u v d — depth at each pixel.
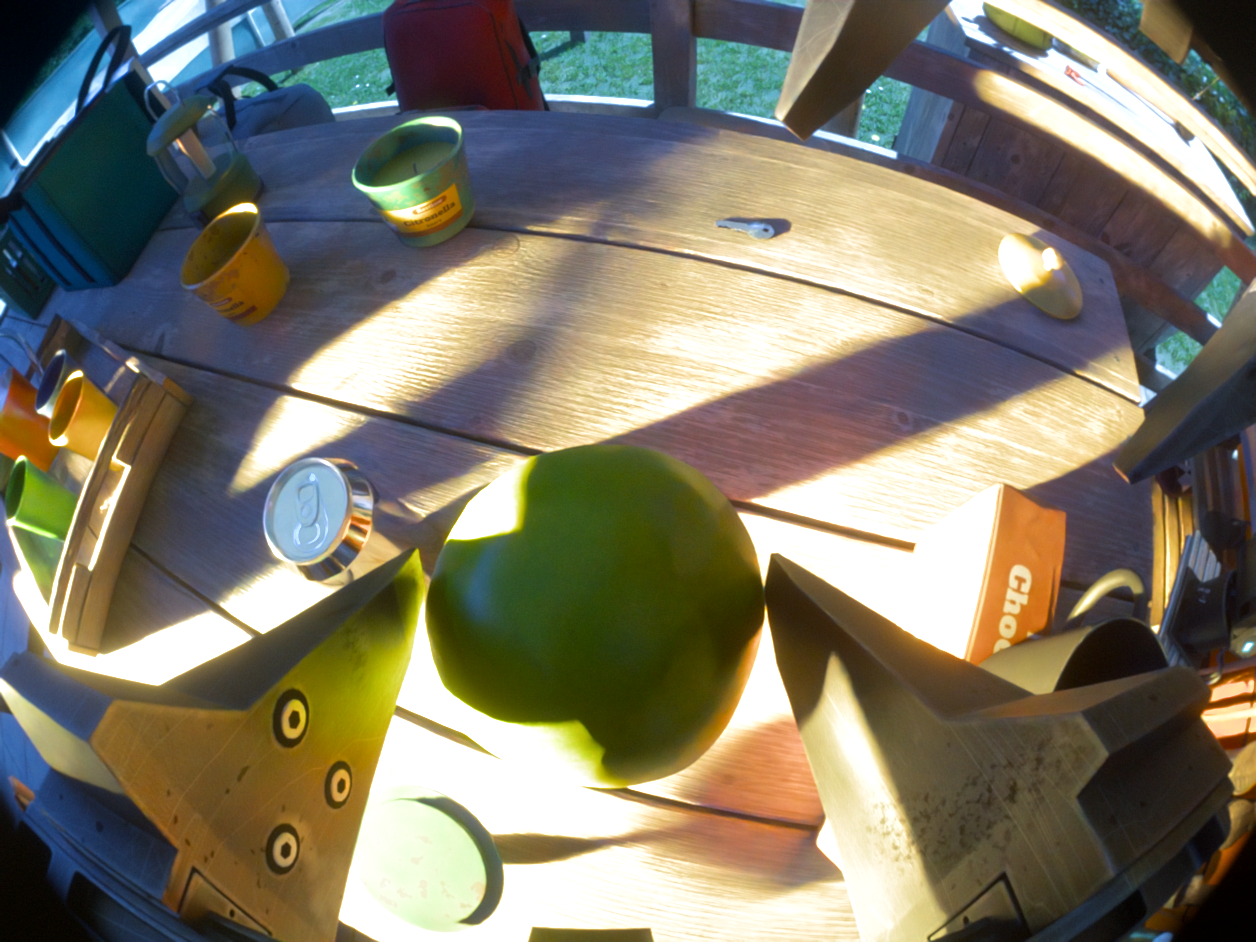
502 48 0.670
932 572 0.294
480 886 0.248
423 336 0.425
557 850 0.289
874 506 0.357
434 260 0.455
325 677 0.067
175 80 1.807
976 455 0.364
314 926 0.051
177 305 0.480
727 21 0.712
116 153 0.406
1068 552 0.332
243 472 0.393
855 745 0.072
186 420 0.418
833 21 0.057
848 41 0.060
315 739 0.063
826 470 0.368
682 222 0.453
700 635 0.088
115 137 0.389
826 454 0.372
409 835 0.260
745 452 0.375
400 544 0.285
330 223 0.491
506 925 0.268
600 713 0.081
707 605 0.090
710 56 1.774
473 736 0.092
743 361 0.400
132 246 0.515
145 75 0.386
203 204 0.459
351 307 0.444
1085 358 0.390
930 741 0.055
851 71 0.067
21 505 0.281
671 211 0.458
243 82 0.932
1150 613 0.303
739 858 0.282
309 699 0.063
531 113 0.532
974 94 0.661
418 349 0.421
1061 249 0.438
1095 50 0.420
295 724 0.058
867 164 0.479
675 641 0.086
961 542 0.266
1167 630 0.276
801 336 0.406
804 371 0.395
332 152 0.547
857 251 0.435
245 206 0.400
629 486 0.097
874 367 0.394
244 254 0.379
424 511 0.372
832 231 0.444
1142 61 0.380
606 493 0.094
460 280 0.443
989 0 0.461
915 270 0.427
